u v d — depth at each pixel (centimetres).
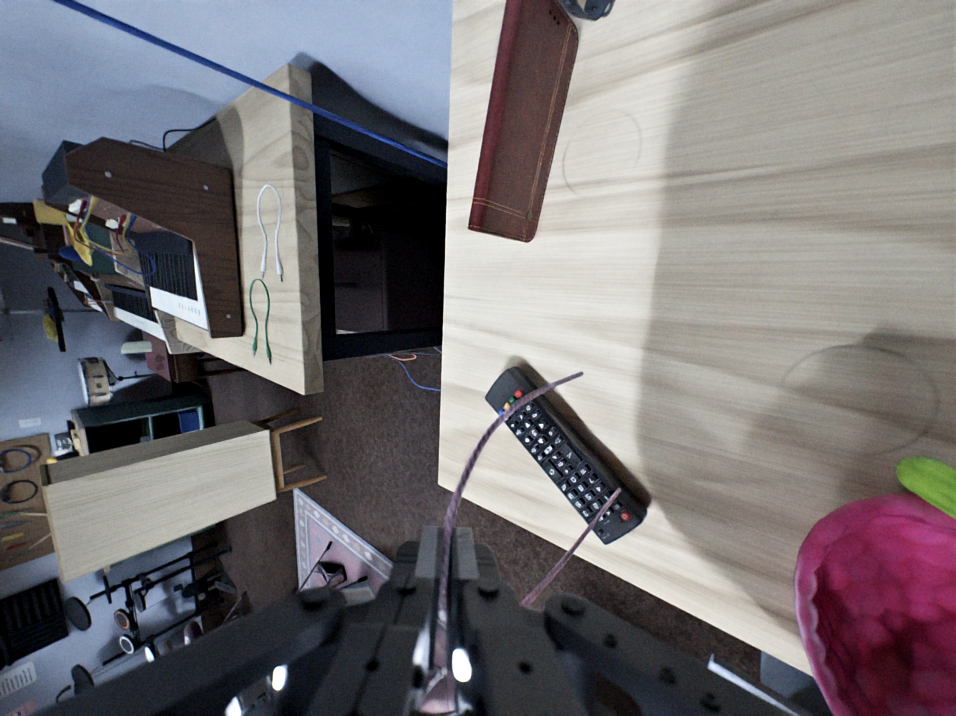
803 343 22.5
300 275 61.0
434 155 99.1
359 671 5.3
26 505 302.5
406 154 76.9
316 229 61.8
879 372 20.7
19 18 52.8
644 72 25.9
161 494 161.7
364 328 103.6
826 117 20.7
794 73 21.2
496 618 7.5
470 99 35.2
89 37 56.2
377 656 5.6
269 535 300.7
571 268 31.1
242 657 6.0
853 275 20.8
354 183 131.6
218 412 342.7
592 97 28.3
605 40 27.2
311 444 232.0
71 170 55.2
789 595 24.6
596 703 8.0
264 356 73.6
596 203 29.1
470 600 8.1
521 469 37.2
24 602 309.5
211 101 74.8
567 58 27.8
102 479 146.7
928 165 18.7
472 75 34.7
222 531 387.2
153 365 256.5
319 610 7.4
